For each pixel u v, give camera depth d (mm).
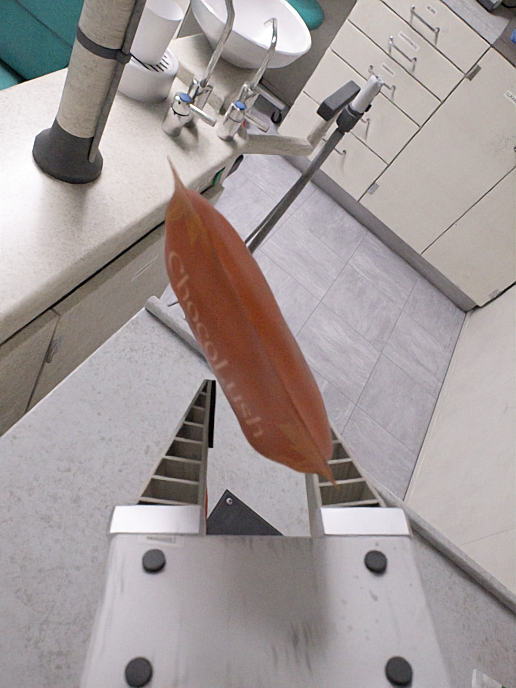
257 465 502
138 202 746
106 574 138
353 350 2001
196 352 535
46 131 696
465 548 1321
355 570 141
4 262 601
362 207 2423
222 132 906
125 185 751
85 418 447
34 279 608
